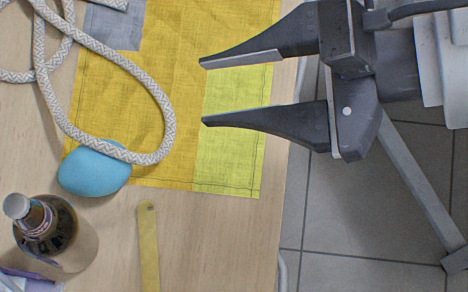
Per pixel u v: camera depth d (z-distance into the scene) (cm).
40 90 95.0
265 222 91.3
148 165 92.7
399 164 168.9
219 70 95.3
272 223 91.3
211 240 90.9
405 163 168.9
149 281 89.2
